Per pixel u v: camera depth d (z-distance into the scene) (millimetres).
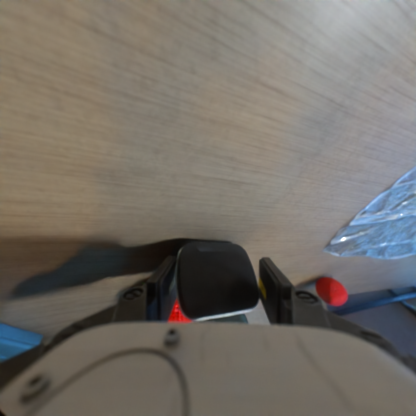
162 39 61
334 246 220
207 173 102
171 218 119
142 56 63
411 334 737
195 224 128
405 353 686
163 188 101
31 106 65
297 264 230
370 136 114
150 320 79
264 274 107
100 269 136
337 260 258
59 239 107
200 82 72
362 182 145
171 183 100
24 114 66
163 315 90
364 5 70
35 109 66
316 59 77
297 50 73
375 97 97
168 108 75
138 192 99
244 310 108
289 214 150
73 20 55
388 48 82
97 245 118
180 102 75
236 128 88
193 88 72
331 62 79
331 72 82
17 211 89
